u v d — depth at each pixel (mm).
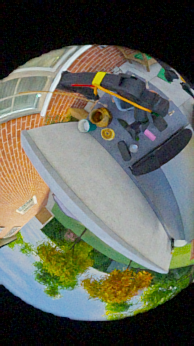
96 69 441
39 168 367
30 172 1763
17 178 1433
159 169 283
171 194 294
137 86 93
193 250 279
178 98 354
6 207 1598
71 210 405
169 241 755
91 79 113
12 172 1164
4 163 840
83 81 122
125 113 433
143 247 442
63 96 753
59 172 372
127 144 557
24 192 2165
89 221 362
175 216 326
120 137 554
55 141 434
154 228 615
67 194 338
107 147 653
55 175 343
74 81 125
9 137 637
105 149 673
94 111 416
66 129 536
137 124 245
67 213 1611
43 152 364
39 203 4830
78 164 454
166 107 114
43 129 420
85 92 269
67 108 1047
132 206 553
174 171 231
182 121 238
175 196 267
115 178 577
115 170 620
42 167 339
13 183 1394
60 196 385
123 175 652
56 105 840
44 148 376
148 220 603
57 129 487
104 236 384
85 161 493
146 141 470
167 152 284
